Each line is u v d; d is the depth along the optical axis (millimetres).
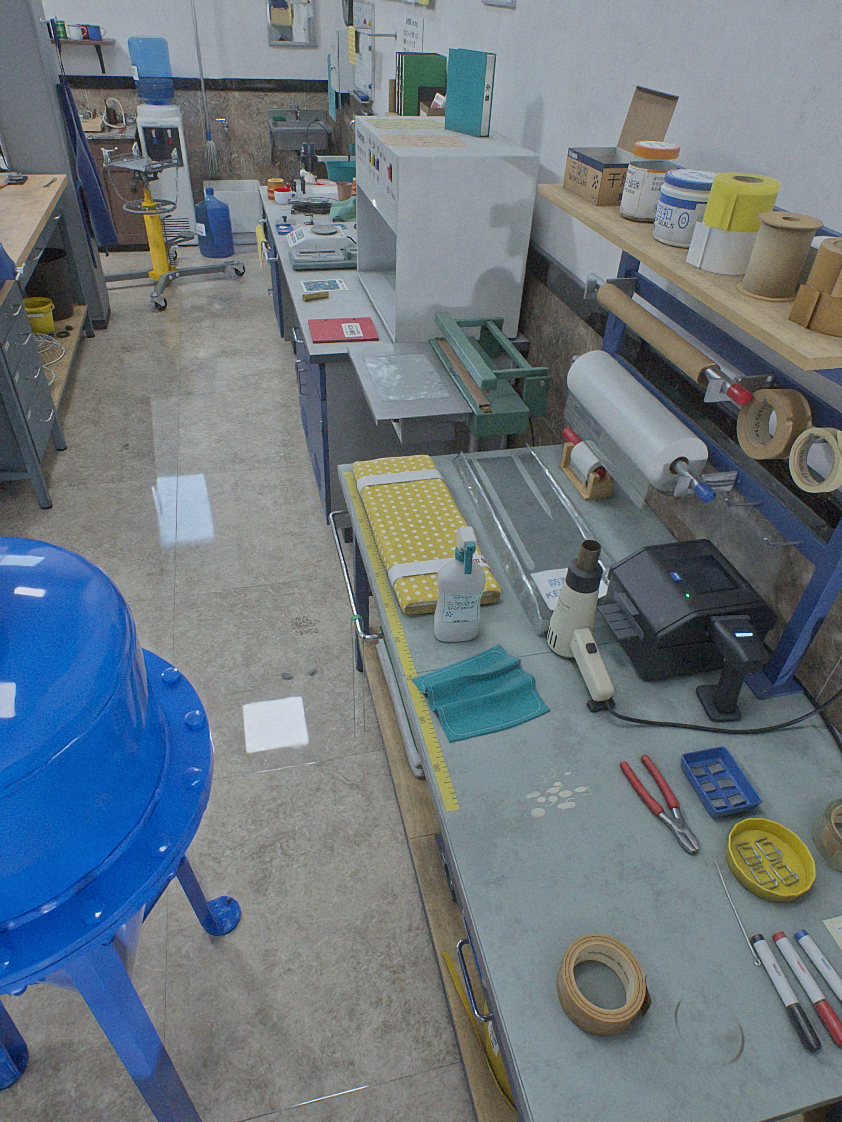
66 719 712
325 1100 1453
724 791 1173
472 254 2246
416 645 1404
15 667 712
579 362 1702
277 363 4130
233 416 3628
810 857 1063
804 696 1341
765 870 1066
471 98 2275
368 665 2143
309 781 2020
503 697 1298
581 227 2070
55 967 773
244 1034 1537
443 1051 1527
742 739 1259
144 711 860
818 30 1200
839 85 1173
